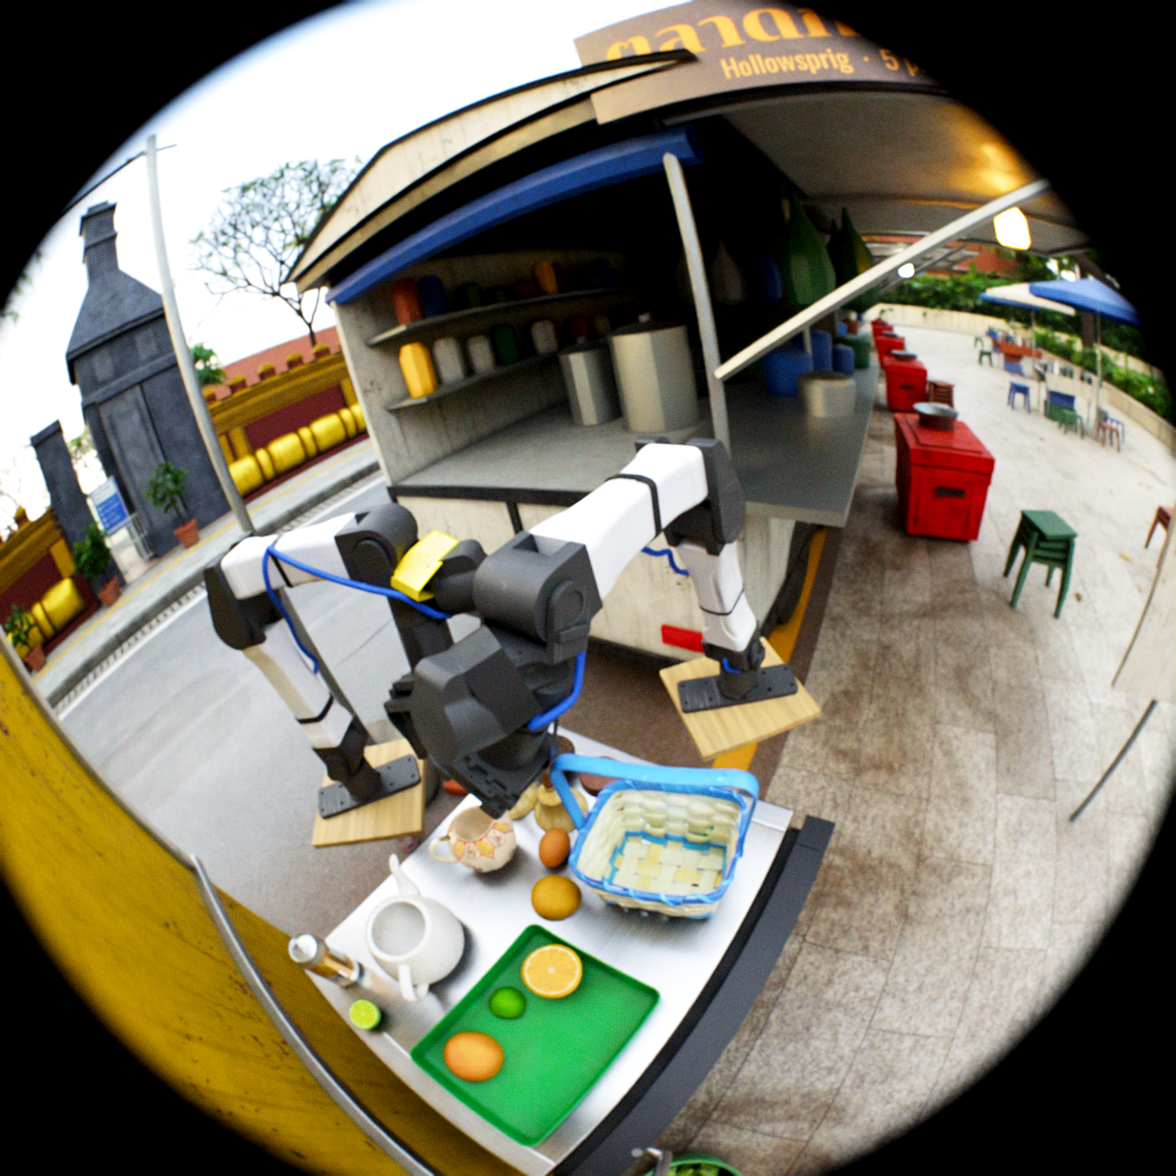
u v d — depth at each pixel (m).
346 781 0.663
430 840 0.655
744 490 1.201
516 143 0.787
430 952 0.436
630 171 0.812
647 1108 0.286
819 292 1.363
